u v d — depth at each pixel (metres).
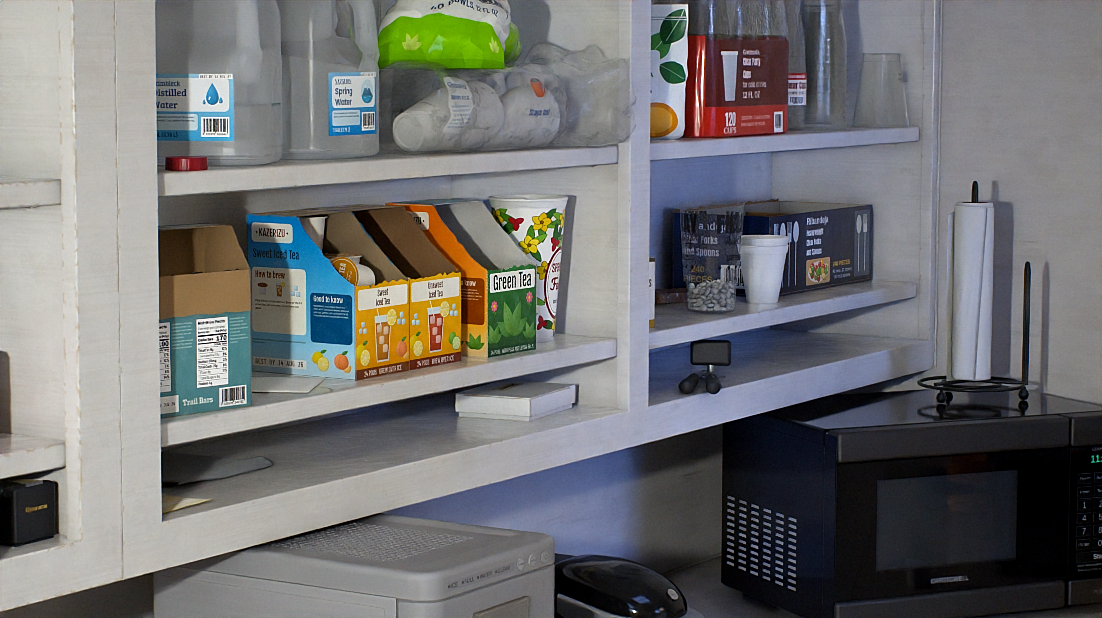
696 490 4.201
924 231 4.206
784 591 3.794
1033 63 4.106
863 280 4.224
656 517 4.091
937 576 3.724
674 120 3.542
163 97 2.734
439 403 3.453
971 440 3.720
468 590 2.668
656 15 3.549
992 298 3.970
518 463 3.158
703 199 4.150
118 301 2.513
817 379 3.866
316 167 2.808
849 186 4.276
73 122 2.446
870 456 3.653
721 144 3.606
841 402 3.942
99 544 2.509
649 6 3.369
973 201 3.964
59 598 2.911
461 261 3.179
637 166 3.366
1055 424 3.778
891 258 4.246
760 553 3.859
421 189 3.466
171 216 3.028
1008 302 4.164
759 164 4.312
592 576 3.069
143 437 2.556
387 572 2.634
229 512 2.679
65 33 2.441
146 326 2.550
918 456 3.688
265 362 3.022
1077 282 4.097
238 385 2.728
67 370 2.477
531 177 3.456
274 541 2.806
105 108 2.481
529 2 3.433
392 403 3.437
